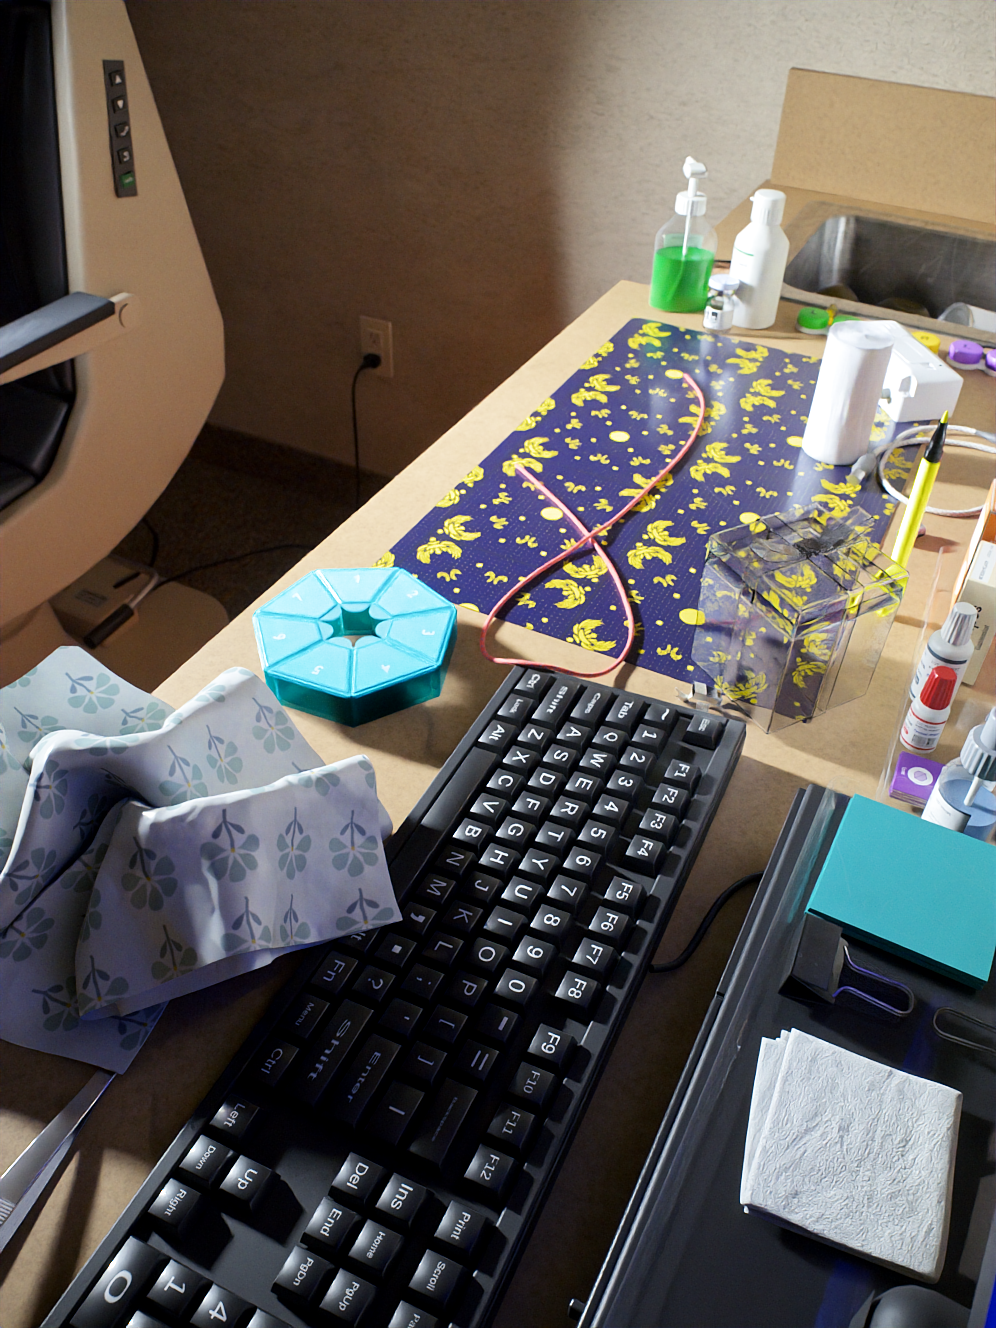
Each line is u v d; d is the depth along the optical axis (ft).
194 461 8.266
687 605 2.302
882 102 4.679
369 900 1.608
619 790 1.778
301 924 1.560
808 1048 1.324
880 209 4.861
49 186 4.441
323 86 5.965
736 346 3.307
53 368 4.766
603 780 1.819
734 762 1.869
